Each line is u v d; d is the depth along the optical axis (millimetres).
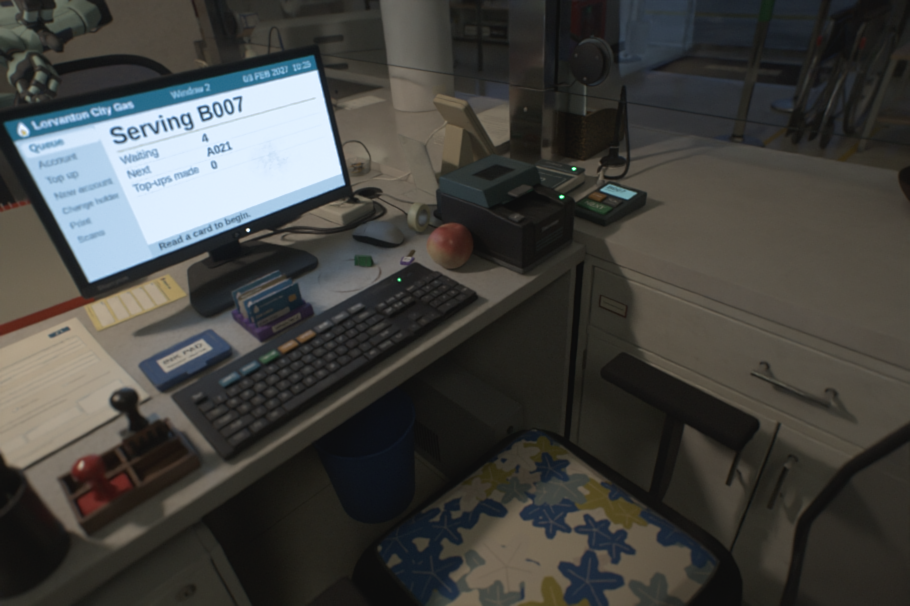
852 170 1159
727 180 1166
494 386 1410
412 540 830
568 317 1108
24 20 1105
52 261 940
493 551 788
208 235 936
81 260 823
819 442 874
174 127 854
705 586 757
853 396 803
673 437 890
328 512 1497
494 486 887
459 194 975
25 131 738
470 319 862
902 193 1056
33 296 934
